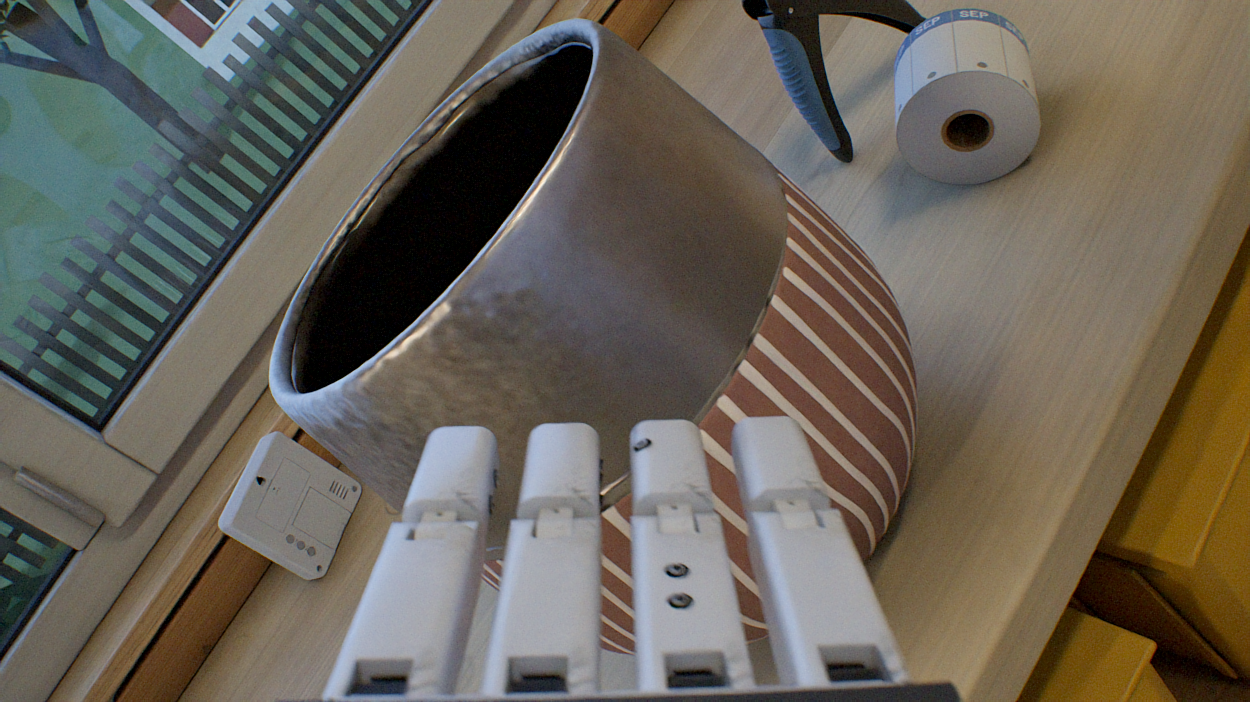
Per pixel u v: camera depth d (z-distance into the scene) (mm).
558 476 173
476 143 426
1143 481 535
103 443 811
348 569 730
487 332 279
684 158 309
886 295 370
